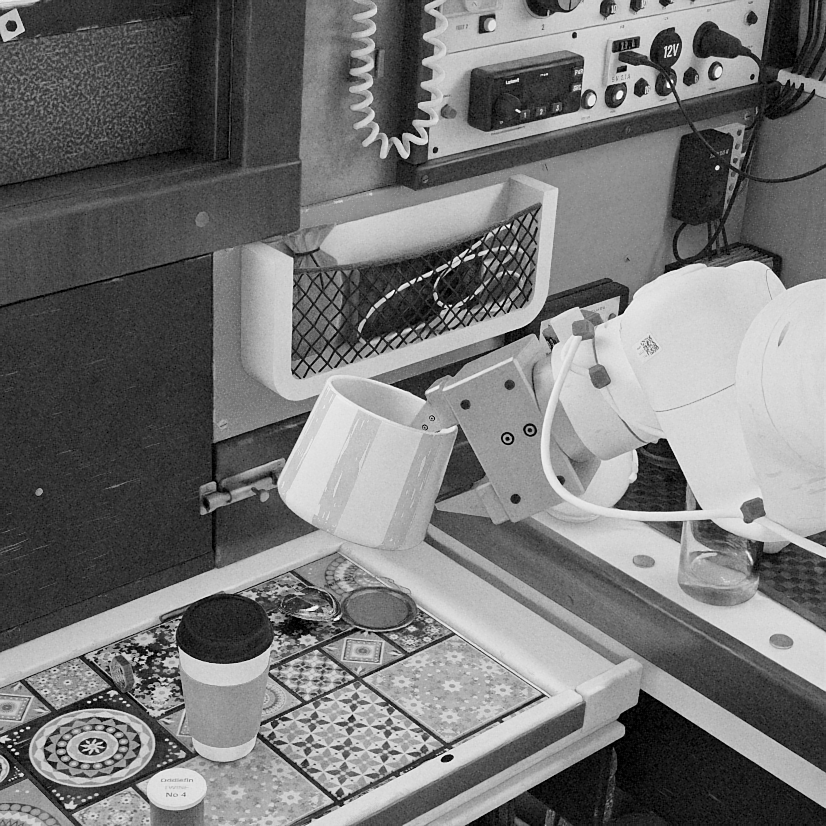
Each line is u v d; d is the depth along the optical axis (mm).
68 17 1166
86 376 1229
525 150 1434
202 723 1159
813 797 1223
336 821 1110
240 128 1240
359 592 1376
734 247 1713
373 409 1090
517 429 993
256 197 1262
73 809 1130
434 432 1020
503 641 1329
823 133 1620
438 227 1424
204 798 1146
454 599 1378
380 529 1020
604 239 1583
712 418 865
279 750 1197
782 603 1331
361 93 1307
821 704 1164
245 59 1216
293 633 1323
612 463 1388
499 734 1200
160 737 1201
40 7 1149
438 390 1016
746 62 1608
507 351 1010
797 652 1275
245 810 1137
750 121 1665
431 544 1492
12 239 1135
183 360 1284
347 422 1012
